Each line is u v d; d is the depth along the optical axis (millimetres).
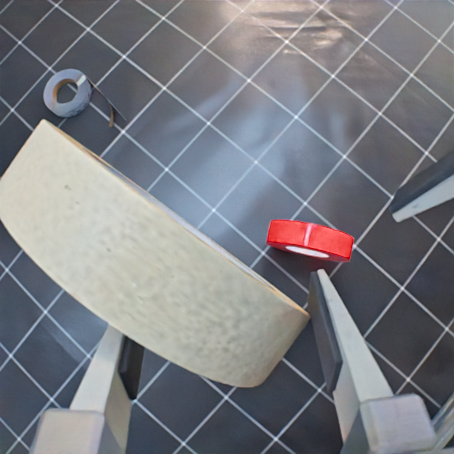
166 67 412
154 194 395
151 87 410
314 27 413
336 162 393
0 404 374
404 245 381
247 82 407
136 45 417
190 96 407
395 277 378
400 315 373
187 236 80
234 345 90
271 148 397
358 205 387
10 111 413
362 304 376
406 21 411
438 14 412
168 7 422
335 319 95
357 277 379
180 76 410
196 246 80
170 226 79
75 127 408
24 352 380
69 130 407
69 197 81
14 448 368
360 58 407
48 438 66
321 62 407
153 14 422
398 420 67
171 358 83
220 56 412
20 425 371
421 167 390
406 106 399
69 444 65
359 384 78
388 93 401
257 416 366
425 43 407
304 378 369
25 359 379
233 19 417
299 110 401
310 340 373
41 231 81
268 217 389
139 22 421
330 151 395
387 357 369
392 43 408
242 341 91
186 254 80
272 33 413
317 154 395
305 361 371
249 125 401
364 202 388
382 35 410
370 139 395
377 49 408
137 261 79
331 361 90
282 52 410
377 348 370
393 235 383
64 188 82
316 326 107
